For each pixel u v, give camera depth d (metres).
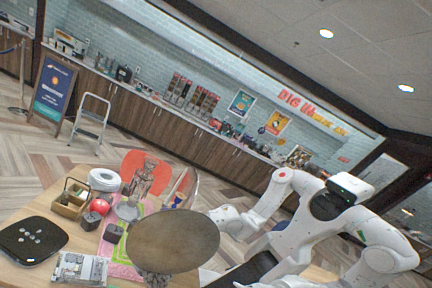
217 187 4.118
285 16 2.157
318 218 0.801
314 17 1.930
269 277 0.942
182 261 0.685
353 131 4.477
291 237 0.887
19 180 1.825
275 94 4.240
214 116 4.592
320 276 1.285
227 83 4.218
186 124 4.059
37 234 0.609
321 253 3.724
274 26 2.469
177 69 4.171
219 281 1.110
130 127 4.203
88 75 3.756
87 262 0.595
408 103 2.539
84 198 0.813
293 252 0.872
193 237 0.613
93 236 0.734
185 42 3.917
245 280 1.024
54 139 2.718
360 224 0.674
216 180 4.472
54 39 3.730
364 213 0.679
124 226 0.843
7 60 3.753
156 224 0.567
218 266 2.097
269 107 4.383
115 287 0.573
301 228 0.850
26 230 0.604
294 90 3.636
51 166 2.205
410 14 1.385
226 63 4.034
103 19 3.850
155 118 4.055
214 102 4.177
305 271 1.249
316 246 3.909
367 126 3.792
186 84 4.060
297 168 4.743
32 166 2.063
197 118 4.456
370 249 0.647
